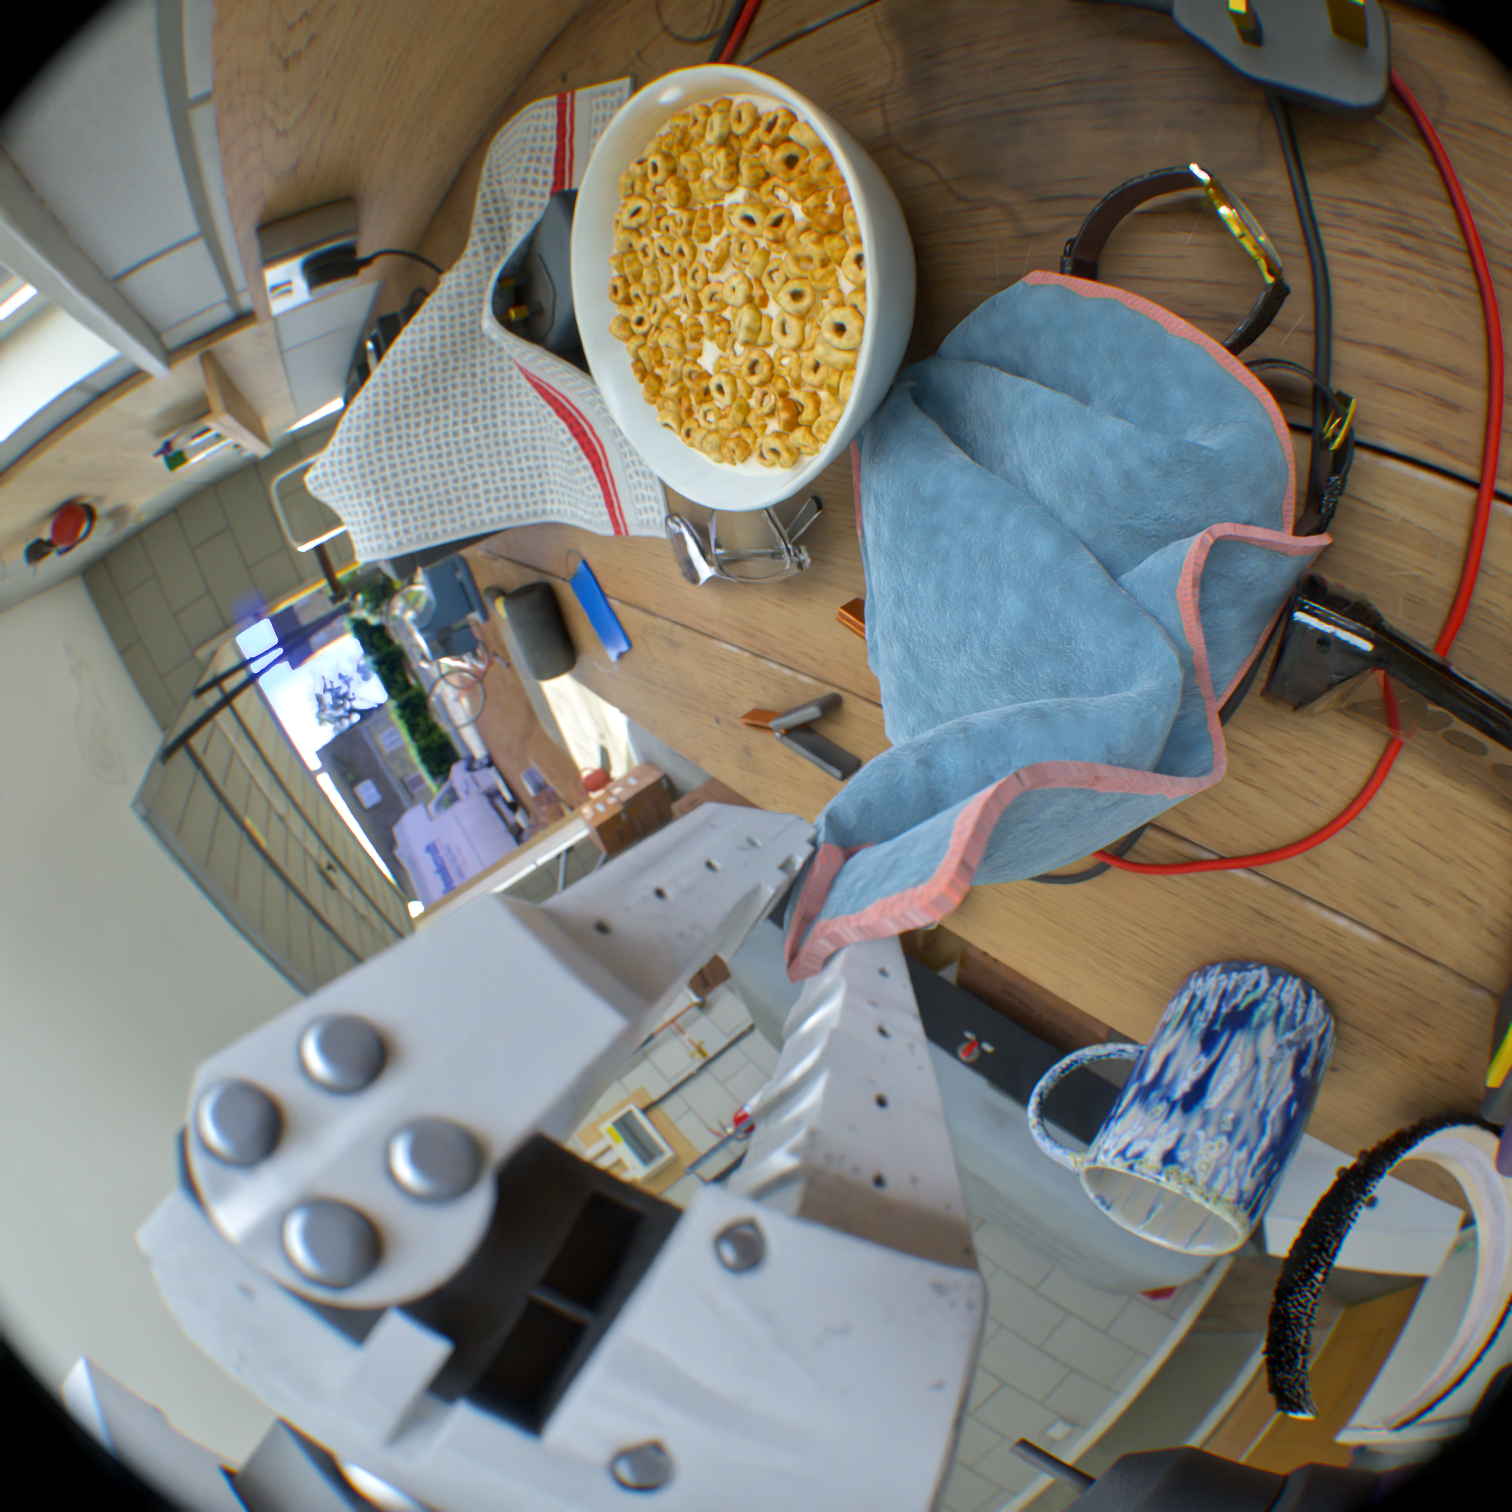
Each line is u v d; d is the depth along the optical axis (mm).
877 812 106
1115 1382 1207
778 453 188
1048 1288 1741
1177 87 64
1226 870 183
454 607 965
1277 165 62
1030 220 122
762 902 81
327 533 1925
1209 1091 148
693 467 223
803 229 130
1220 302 99
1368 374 78
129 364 329
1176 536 118
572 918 60
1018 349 140
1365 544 101
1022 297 128
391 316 511
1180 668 115
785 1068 70
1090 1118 940
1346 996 150
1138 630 123
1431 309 53
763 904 81
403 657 20739
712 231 153
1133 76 69
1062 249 122
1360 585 107
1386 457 86
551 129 218
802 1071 62
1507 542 64
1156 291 111
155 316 283
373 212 313
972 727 118
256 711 2351
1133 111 78
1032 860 117
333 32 79
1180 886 204
